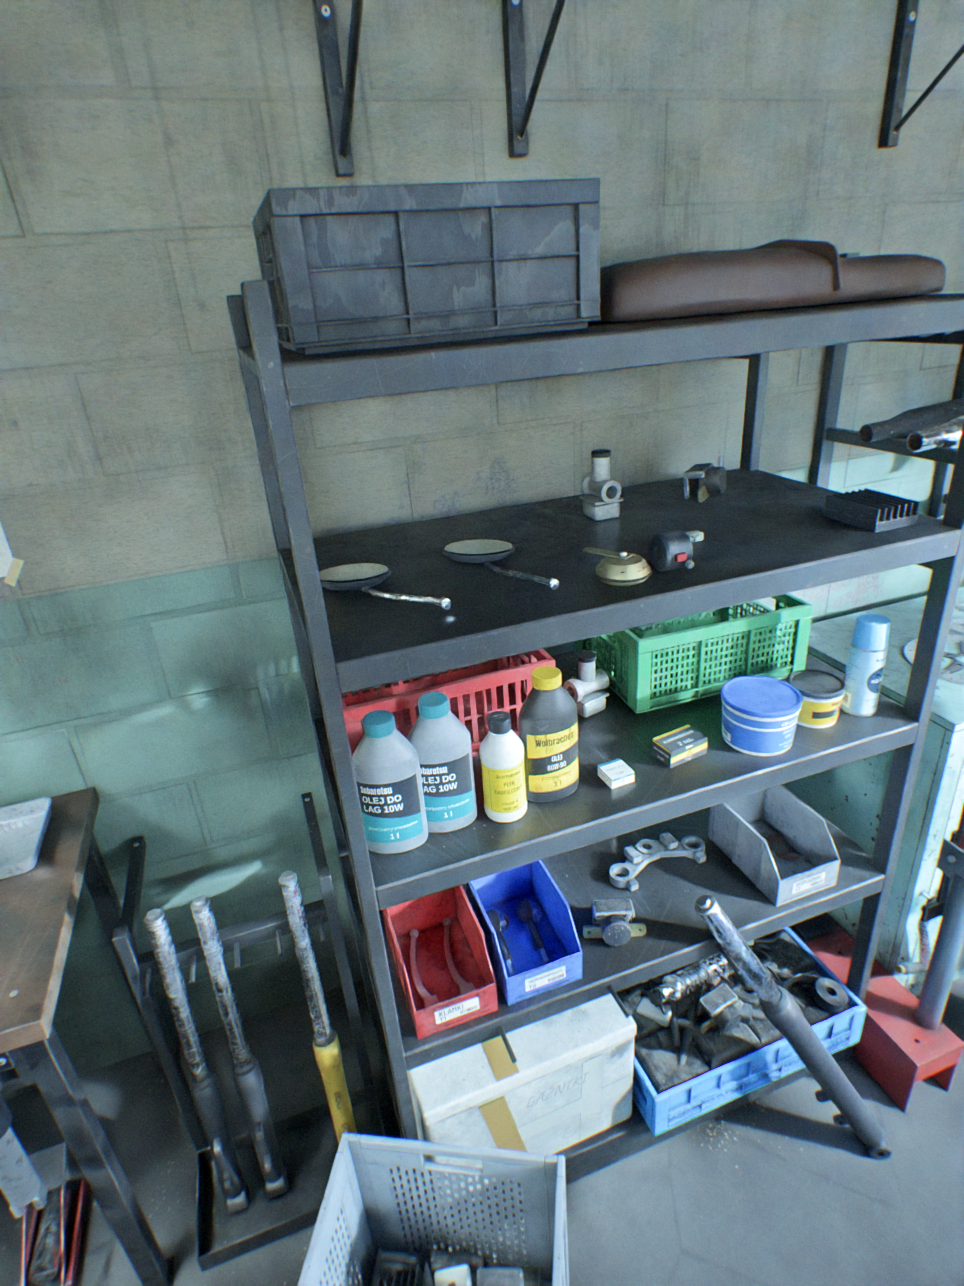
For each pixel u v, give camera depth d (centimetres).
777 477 159.8
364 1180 134.4
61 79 113.9
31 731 151.0
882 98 160.2
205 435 140.4
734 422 179.3
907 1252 142.7
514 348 83.8
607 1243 147.6
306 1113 171.5
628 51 139.4
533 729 116.6
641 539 127.7
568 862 162.9
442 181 137.3
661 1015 164.5
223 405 139.4
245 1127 173.8
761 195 159.3
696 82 145.7
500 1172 127.2
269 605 157.6
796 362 178.8
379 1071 184.1
